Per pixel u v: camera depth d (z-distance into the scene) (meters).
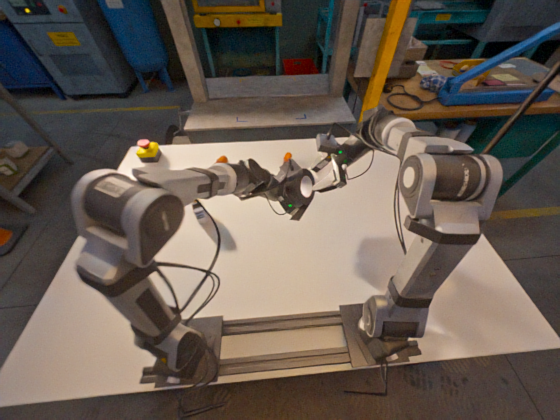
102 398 1.064
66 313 0.574
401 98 1.183
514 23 2.407
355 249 0.694
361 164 0.948
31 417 1.021
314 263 0.664
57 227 1.672
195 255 0.678
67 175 2.024
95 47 2.476
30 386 0.482
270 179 0.497
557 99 1.187
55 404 1.050
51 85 2.767
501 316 0.576
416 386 1.100
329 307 0.587
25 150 1.858
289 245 0.702
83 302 0.591
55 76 2.651
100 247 0.233
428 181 0.258
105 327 0.554
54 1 2.169
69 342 0.534
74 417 1.022
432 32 2.934
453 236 0.257
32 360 0.511
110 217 0.221
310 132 1.175
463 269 0.655
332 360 0.489
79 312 0.576
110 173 0.246
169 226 0.247
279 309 0.583
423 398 1.071
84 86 2.763
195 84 1.163
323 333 0.549
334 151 0.524
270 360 0.491
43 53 2.472
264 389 1.089
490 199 0.264
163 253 0.682
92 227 0.243
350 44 1.092
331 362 0.487
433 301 0.598
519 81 1.328
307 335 0.546
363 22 2.551
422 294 0.334
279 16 2.301
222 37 2.985
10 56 2.511
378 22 0.840
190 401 1.059
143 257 0.228
